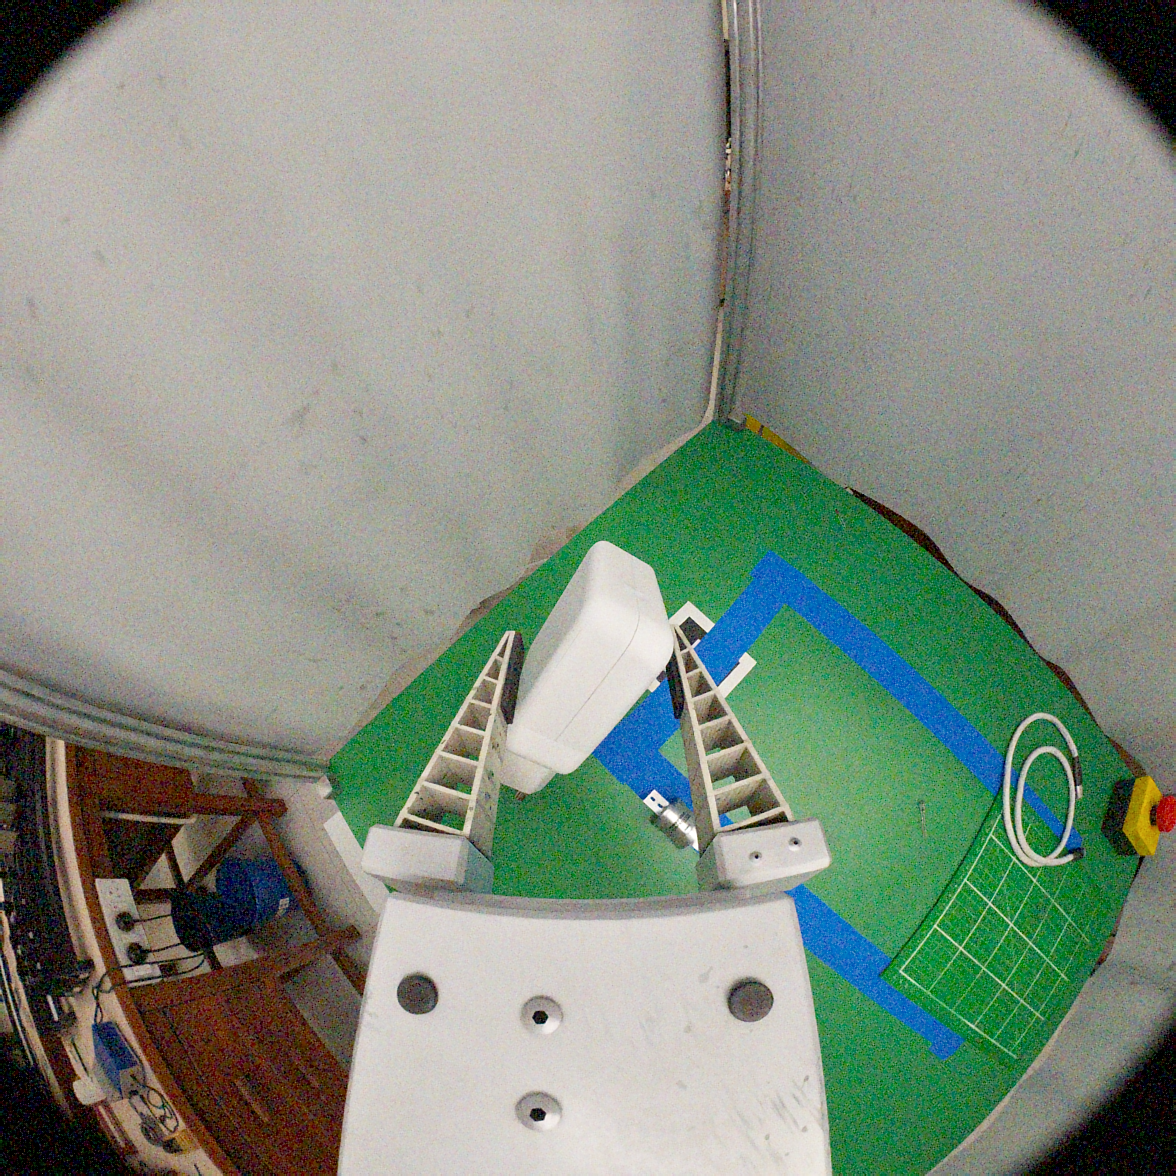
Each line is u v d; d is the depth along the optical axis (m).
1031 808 0.189
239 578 0.193
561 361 0.255
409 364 0.182
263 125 0.054
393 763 0.326
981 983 0.125
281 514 0.182
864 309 0.235
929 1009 0.133
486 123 0.108
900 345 0.230
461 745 0.103
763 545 0.370
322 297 0.126
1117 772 0.157
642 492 0.420
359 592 0.261
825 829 0.246
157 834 0.685
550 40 0.082
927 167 0.107
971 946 0.150
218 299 0.098
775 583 0.350
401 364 0.178
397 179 0.116
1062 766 0.194
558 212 0.170
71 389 0.064
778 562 0.359
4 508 0.053
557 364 0.255
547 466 0.331
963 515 0.285
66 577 0.093
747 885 0.060
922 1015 0.133
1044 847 0.165
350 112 0.076
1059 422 0.150
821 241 0.220
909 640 0.299
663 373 0.351
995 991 0.112
